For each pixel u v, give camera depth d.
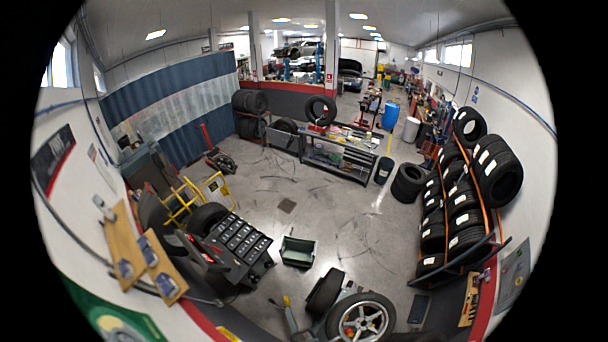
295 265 1.989
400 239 2.113
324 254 2.102
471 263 0.761
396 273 1.681
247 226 1.615
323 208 2.764
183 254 1.248
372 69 12.764
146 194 1.012
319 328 0.926
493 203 0.702
